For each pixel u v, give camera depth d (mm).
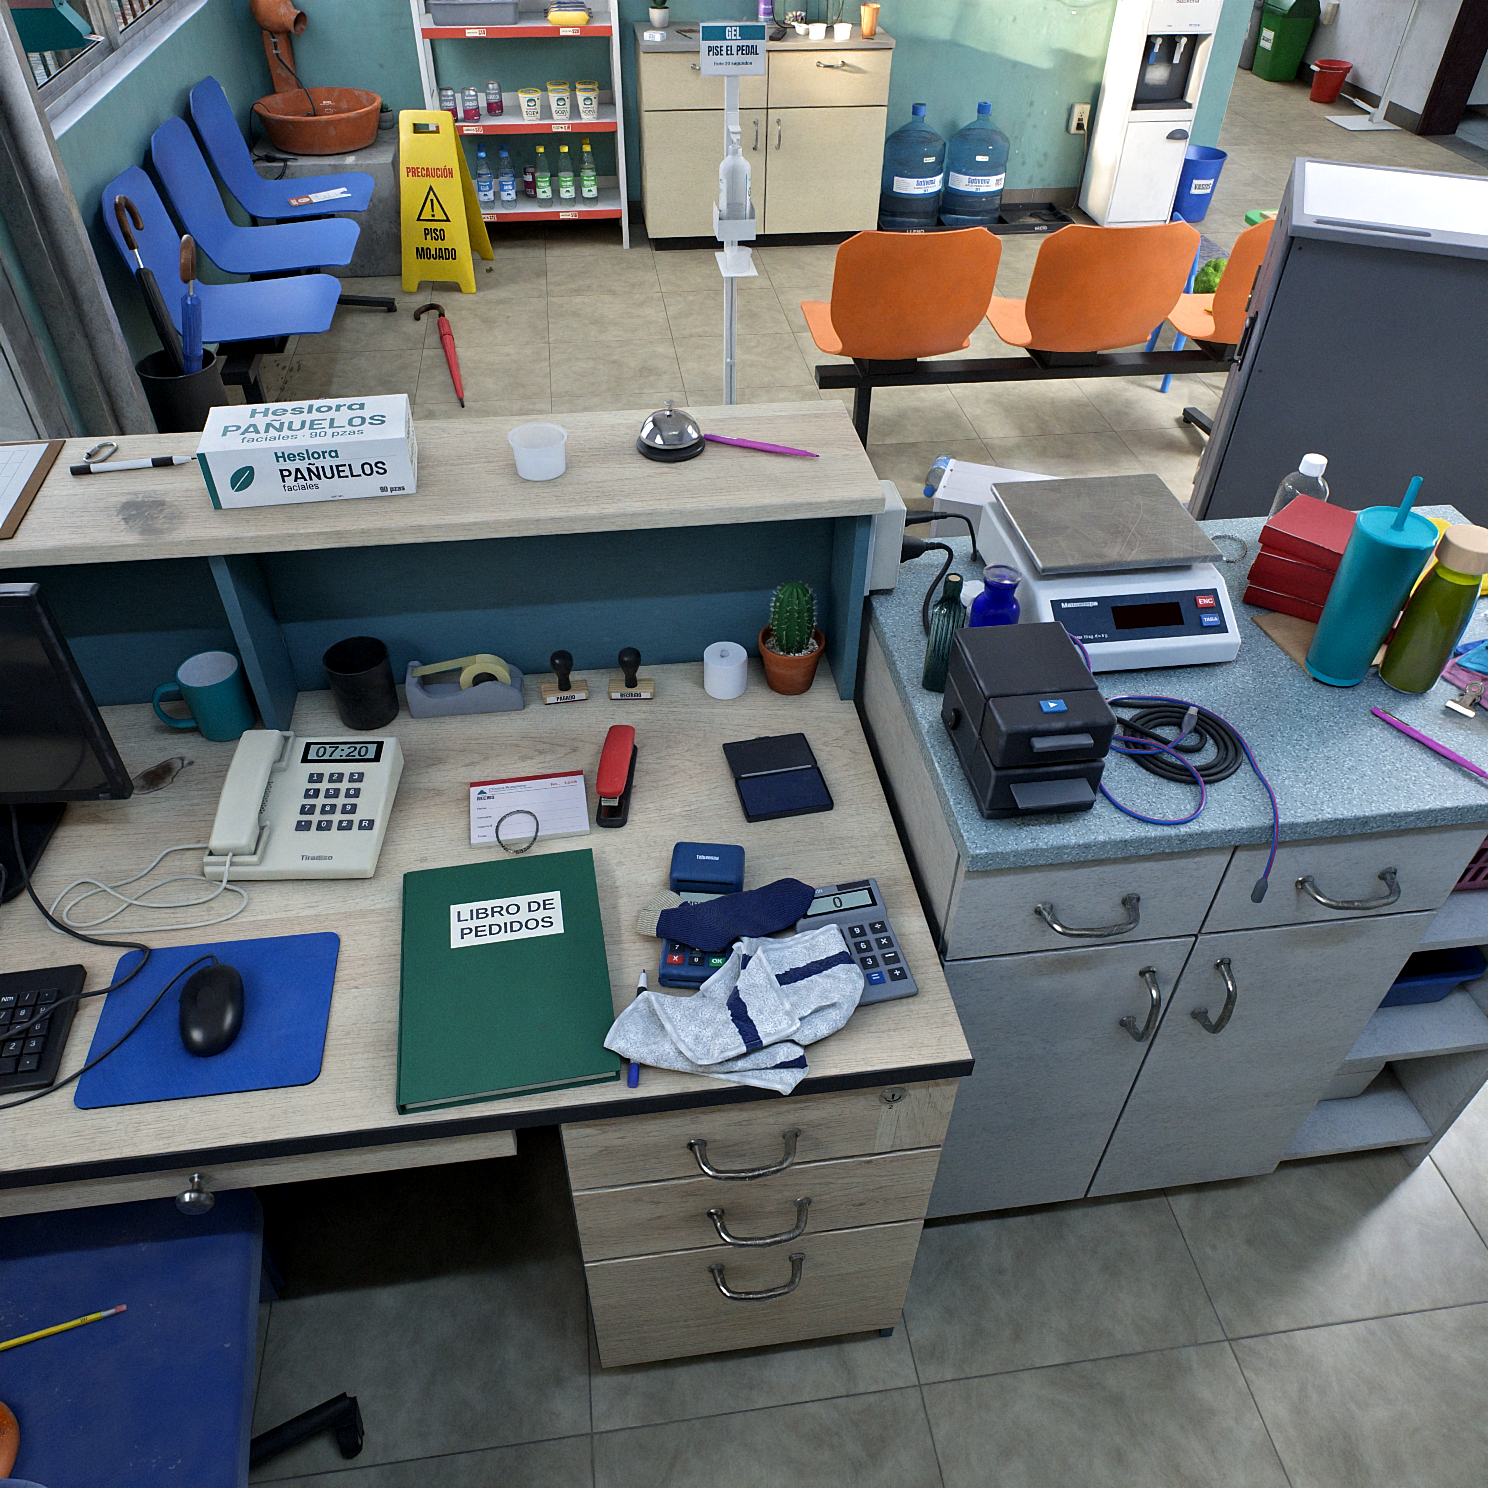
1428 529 1263
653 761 1488
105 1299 1240
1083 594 1381
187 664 1484
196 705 1462
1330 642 1344
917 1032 1186
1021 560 1428
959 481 3291
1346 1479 1550
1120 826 1201
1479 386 2299
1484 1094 1988
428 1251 1765
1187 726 1293
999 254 2963
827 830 1400
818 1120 1212
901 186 5103
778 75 4615
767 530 1519
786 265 4944
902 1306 1564
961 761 1257
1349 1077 1814
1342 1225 1812
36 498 1330
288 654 1545
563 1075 1122
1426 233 2159
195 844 1352
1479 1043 1654
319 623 1519
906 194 5117
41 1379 1180
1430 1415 1610
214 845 1298
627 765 1403
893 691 1426
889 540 1443
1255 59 7671
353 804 1366
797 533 1529
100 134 3151
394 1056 1158
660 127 4681
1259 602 1492
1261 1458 1567
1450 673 1394
